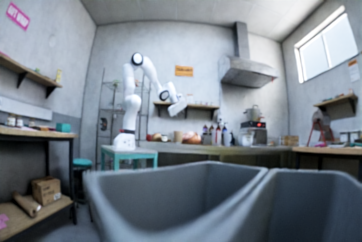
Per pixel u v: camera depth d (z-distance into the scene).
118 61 2.132
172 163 2.034
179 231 0.125
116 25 2.189
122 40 2.166
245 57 2.012
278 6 1.532
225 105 2.134
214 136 1.494
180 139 1.433
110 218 0.127
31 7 0.691
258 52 2.242
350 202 0.141
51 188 0.978
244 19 1.993
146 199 0.365
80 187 1.635
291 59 2.031
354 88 0.788
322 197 0.269
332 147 0.852
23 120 0.857
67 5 1.281
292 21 1.681
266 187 0.284
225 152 1.447
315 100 1.509
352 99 0.805
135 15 2.075
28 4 0.633
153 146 1.372
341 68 0.973
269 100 2.174
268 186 0.304
